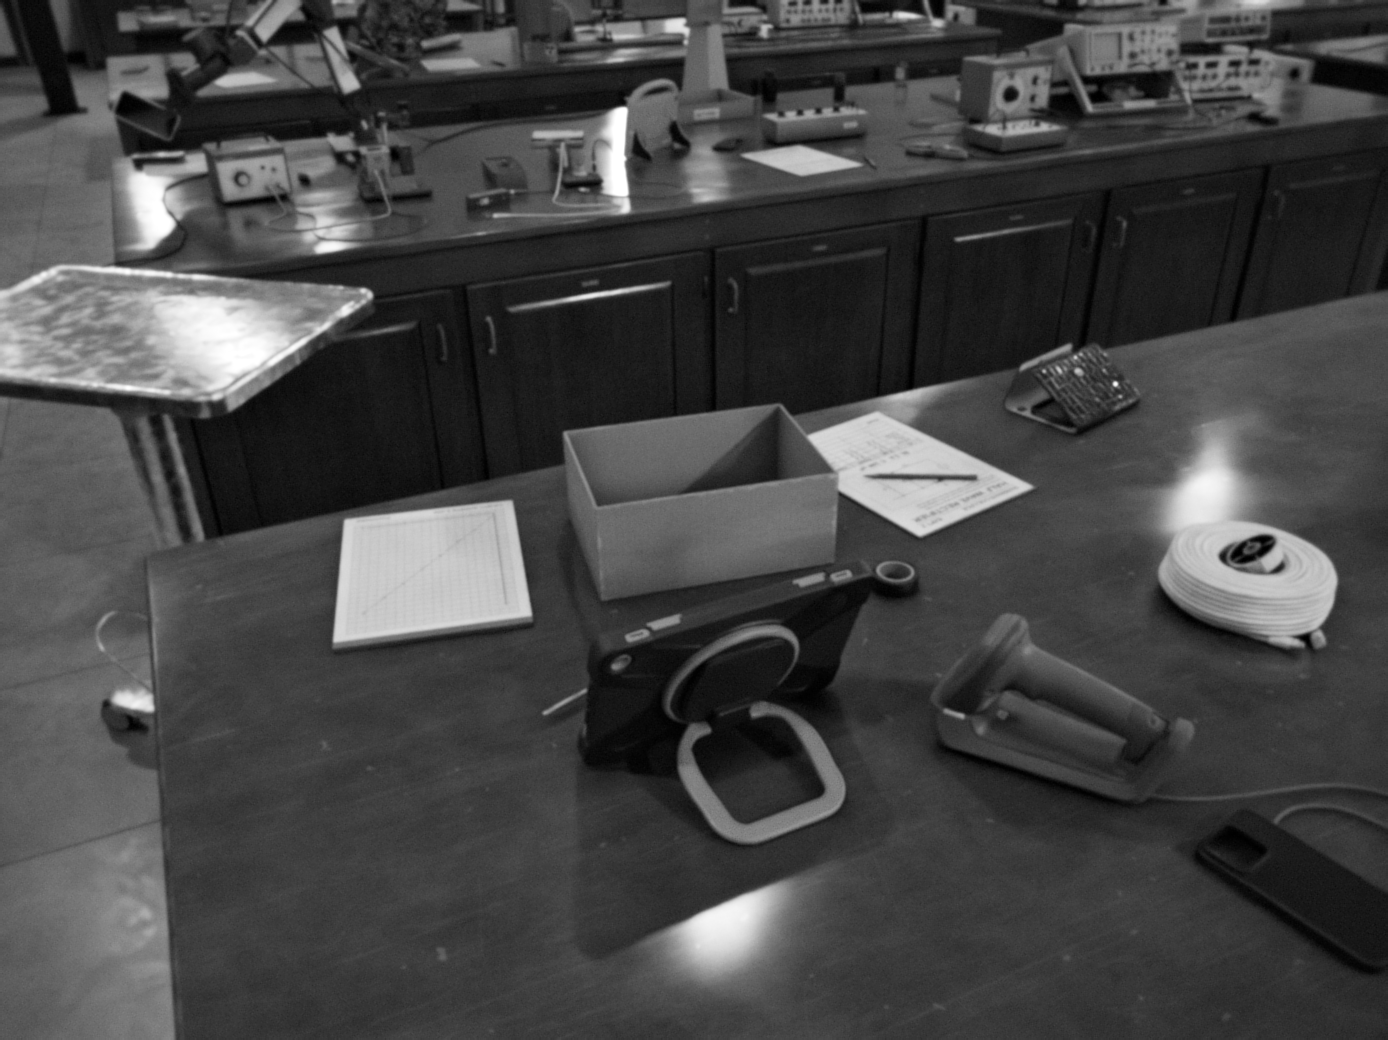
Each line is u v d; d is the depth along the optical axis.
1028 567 1.324
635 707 0.993
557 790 1.016
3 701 2.549
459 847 0.958
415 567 1.331
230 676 1.166
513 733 1.083
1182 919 0.883
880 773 1.029
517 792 1.014
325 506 2.718
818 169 3.034
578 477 1.302
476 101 4.615
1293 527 1.394
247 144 2.838
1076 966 0.847
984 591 1.282
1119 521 1.412
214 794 1.017
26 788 2.306
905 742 1.064
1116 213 3.336
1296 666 1.156
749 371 3.052
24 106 9.068
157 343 1.886
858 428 1.648
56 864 2.128
